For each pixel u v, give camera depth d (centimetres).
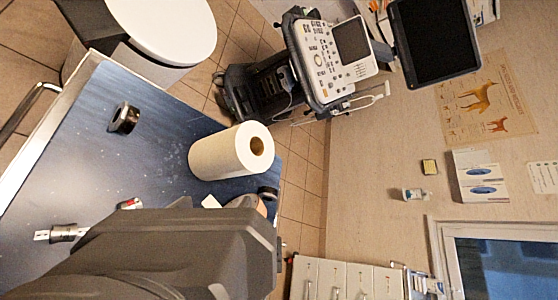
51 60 99.9
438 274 153.0
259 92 165.5
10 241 35.0
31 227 36.8
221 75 159.1
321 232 223.9
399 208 188.6
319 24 128.5
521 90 168.0
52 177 39.7
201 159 54.6
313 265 160.6
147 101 54.1
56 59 101.2
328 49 131.4
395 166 204.7
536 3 185.2
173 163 55.9
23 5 96.6
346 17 213.5
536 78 165.3
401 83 235.5
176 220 13.6
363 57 132.1
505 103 171.1
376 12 225.3
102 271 8.9
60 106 46.6
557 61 161.6
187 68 77.6
